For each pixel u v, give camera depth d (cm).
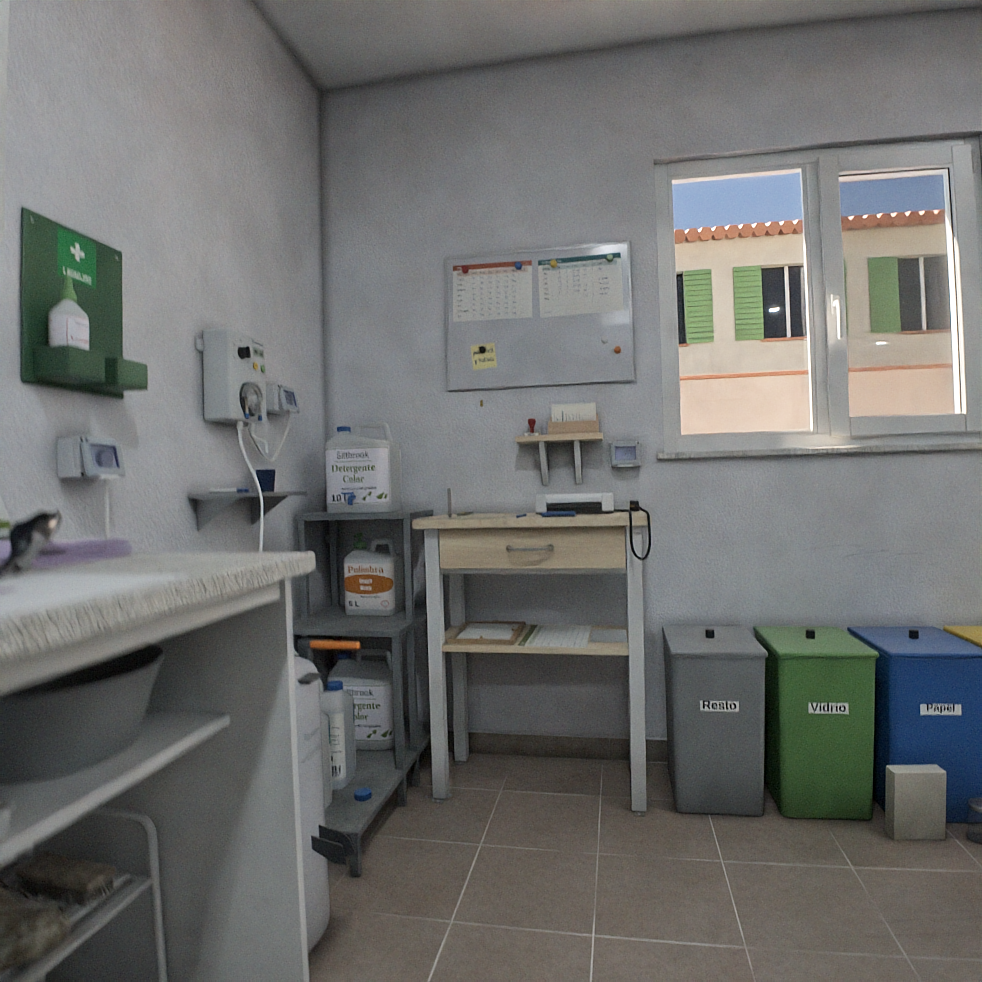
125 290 143.2
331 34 213.5
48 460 122.0
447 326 235.1
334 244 244.6
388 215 240.4
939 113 203.8
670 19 210.3
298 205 226.6
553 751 229.1
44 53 120.6
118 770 80.3
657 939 133.6
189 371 165.5
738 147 216.3
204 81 172.4
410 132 238.5
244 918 101.7
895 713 175.0
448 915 143.9
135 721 87.4
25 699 73.4
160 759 85.6
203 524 166.6
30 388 118.3
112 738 83.1
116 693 81.8
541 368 229.0
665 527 222.1
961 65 202.2
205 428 171.8
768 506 215.6
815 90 211.3
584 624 227.7
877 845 164.3
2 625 48.2
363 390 242.7
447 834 179.3
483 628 217.5
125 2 142.1
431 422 237.8
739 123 216.1
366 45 219.9
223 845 102.2
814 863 158.1
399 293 239.8
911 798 165.5
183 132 163.6
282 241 214.9
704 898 146.7
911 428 208.1
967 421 204.8
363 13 204.2
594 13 207.2
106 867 98.2
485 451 234.0
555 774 215.7
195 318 168.3
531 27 213.4
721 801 184.3
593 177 225.8
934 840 164.6
